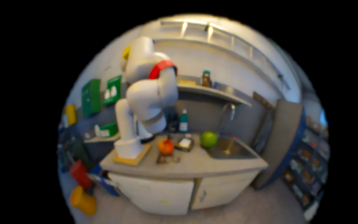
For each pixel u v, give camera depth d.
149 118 0.155
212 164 0.380
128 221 0.512
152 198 0.427
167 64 0.088
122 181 0.307
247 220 0.689
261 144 0.872
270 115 0.671
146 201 0.459
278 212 0.602
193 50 0.320
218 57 0.372
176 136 0.636
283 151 0.671
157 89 0.108
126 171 0.275
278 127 0.733
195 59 0.393
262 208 0.800
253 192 1.133
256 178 1.133
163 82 0.106
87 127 0.429
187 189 0.385
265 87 0.527
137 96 0.097
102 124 0.537
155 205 0.511
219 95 0.542
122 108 0.200
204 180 0.431
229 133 0.902
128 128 0.263
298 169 0.823
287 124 0.549
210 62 0.417
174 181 0.350
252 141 1.023
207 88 0.447
